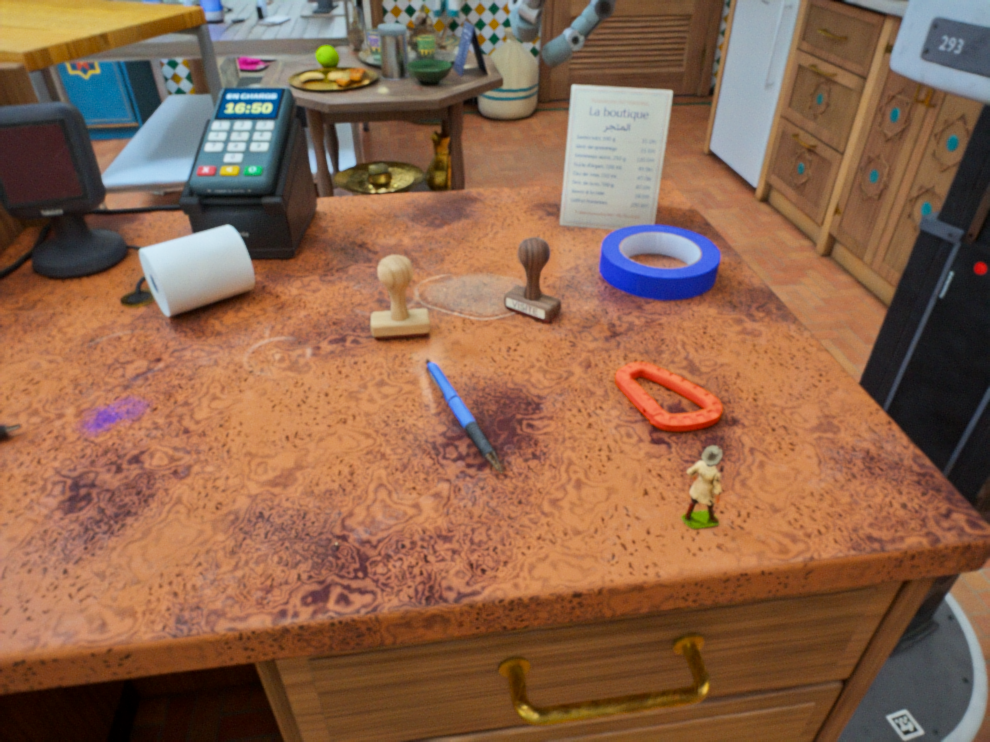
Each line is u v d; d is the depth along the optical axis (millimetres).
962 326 845
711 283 662
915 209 2193
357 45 2391
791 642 487
